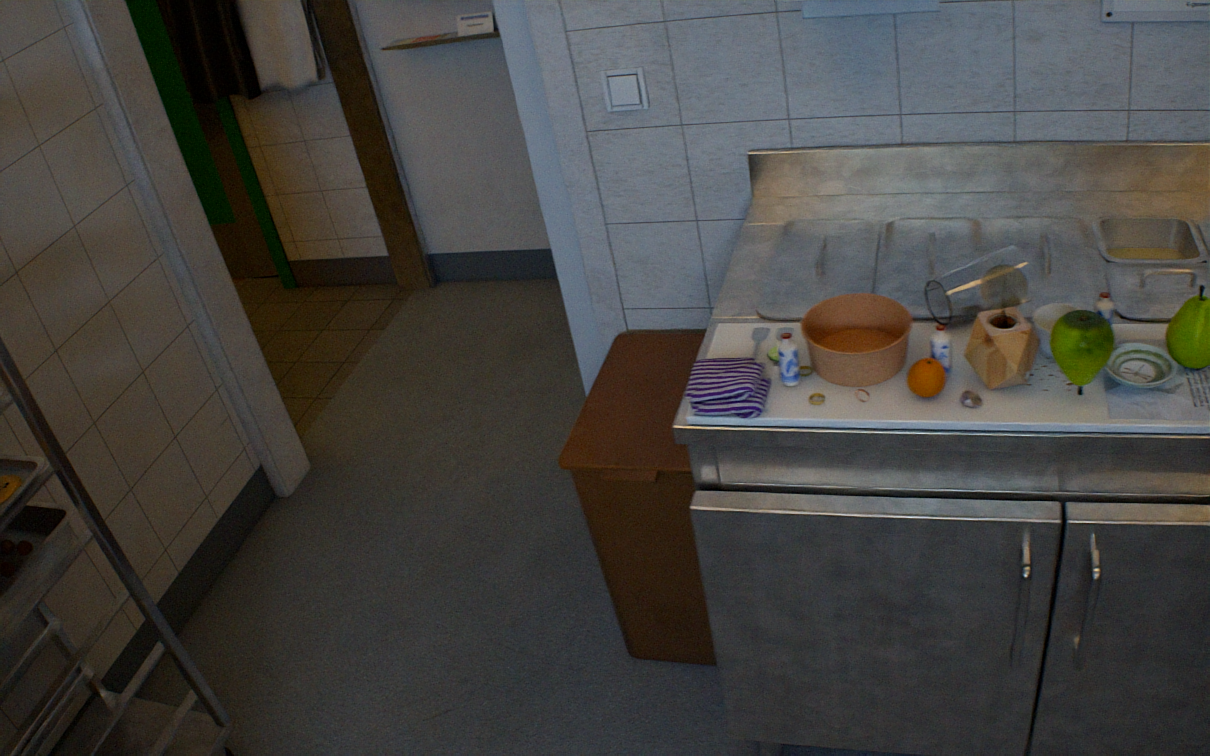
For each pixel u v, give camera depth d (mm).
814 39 1715
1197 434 1163
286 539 2704
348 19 3157
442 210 3569
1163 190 1655
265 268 4070
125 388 2302
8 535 1758
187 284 2463
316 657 2327
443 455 2885
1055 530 1304
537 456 2803
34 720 1558
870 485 1409
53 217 2072
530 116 2107
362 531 2676
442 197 3536
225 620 2481
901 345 1330
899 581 1435
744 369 1372
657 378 1997
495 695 2148
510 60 2041
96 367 2212
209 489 2595
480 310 3527
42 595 1581
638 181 1978
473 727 2086
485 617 2343
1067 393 1254
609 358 2086
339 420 3131
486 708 2123
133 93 2222
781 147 1854
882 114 1762
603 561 1986
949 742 1626
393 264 3708
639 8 1767
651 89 1855
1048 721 1533
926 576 1415
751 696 1684
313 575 2566
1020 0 1572
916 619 1472
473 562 2503
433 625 2350
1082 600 1364
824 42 1713
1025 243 1576
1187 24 1506
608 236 2065
